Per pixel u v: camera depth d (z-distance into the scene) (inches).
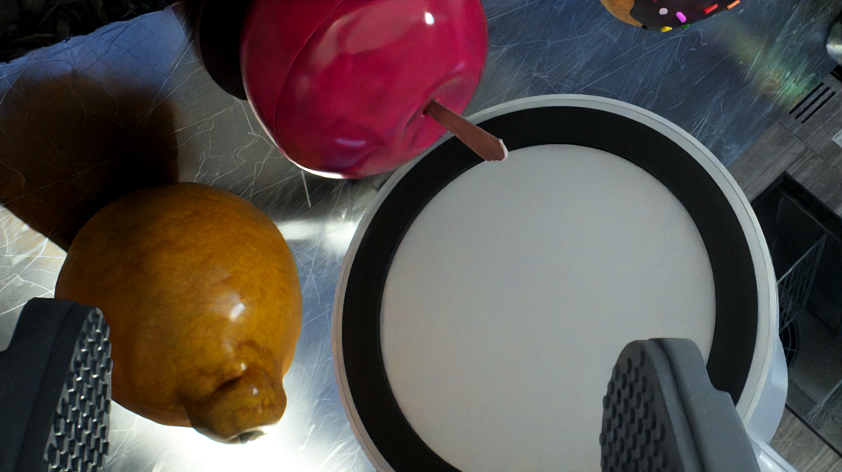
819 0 23.59
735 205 13.63
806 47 25.06
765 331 12.98
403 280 13.99
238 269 9.90
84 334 5.42
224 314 9.62
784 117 106.29
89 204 10.19
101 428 6.04
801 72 26.04
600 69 17.52
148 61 9.68
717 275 13.22
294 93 9.05
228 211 10.23
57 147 9.37
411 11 9.29
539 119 14.39
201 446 15.16
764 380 12.77
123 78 9.54
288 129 9.29
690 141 14.05
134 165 10.40
